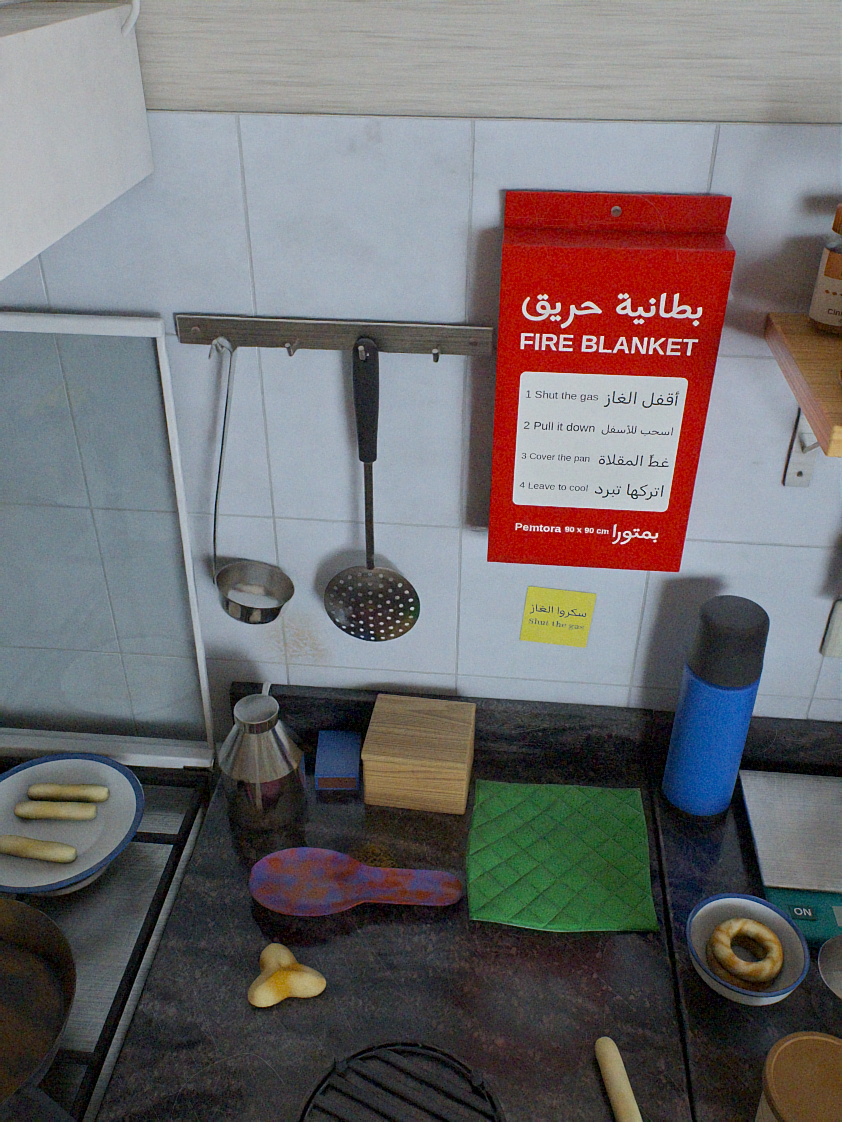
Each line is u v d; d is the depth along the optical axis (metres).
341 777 1.146
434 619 1.135
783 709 1.157
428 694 1.193
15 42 0.640
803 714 1.158
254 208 0.903
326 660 1.183
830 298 0.834
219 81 0.855
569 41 0.814
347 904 1.005
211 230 0.918
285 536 1.093
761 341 0.925
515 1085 0.870
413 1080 0.873
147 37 0.842
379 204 0.890
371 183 0.881
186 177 0.894
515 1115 0.849
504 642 1.143
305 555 1.104
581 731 1.178
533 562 1.003
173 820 1.182
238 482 1.061
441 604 1.122
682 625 1.106
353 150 0.868
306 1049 0.896
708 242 0.841
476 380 0.972
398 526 1.072
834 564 1.046
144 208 0.913
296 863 1.059
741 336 0.924
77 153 0.736
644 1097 0.862
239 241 0.921
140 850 1.145
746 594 1.076
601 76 0.825
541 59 0.823
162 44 0.844
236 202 0.902
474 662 1.163
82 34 0.735
